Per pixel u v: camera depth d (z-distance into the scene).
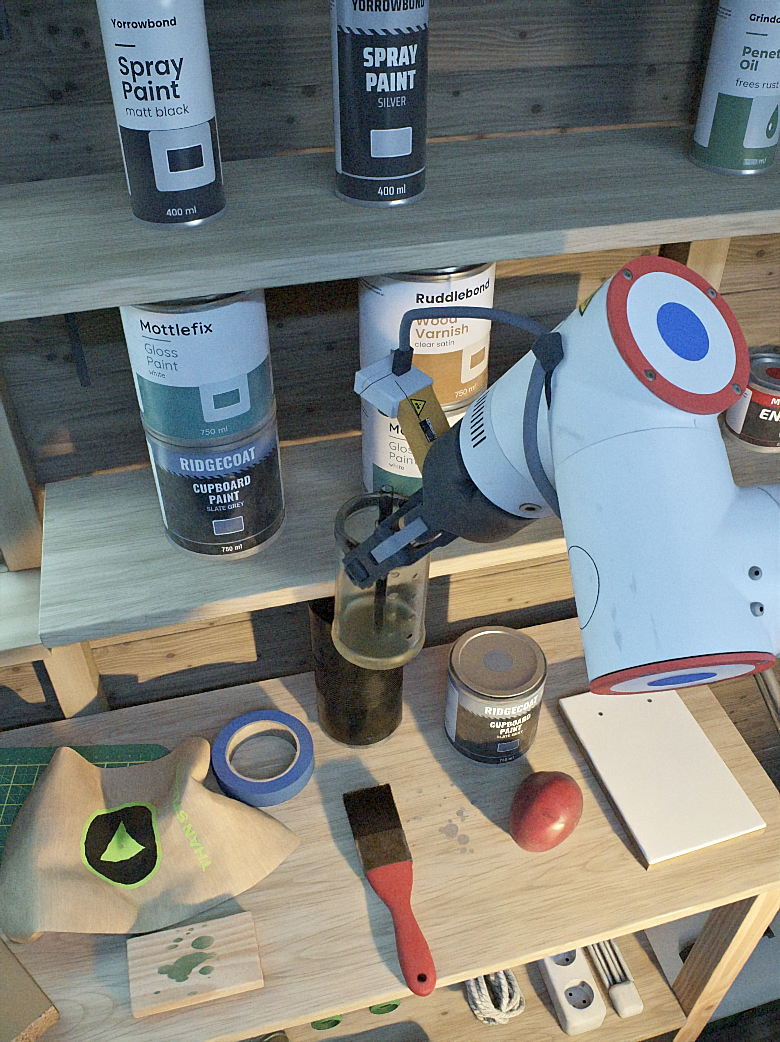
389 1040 1.140
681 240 0.616
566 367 0.408
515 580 1.165
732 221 0.617
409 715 1.051
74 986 0.809
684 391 0.382
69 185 0.659
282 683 1.088
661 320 0.391
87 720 1.044
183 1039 0.775
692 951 1.114
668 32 0.765
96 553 0.762
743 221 0.619
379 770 0.993
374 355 0.701
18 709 1.079
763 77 0.628
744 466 0.856
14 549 0.876
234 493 0.714
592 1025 1.132
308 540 0.775
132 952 0.819
